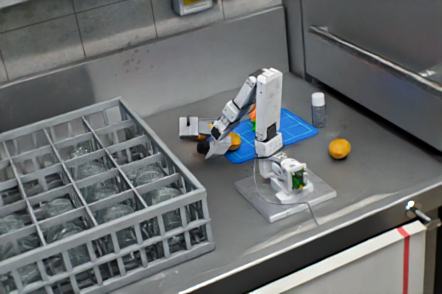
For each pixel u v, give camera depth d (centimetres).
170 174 135.3
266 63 189.0
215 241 127.8
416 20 135.9
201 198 119.1
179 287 114.8
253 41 184.1
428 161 142.9
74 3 160.6
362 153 149.1
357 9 153.9
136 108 176.5
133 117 149.1
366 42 154.9
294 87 183.5
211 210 137.0
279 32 186.7
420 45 137.3
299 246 121.4
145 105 177.3
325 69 176.2
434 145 143.8
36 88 161.9
